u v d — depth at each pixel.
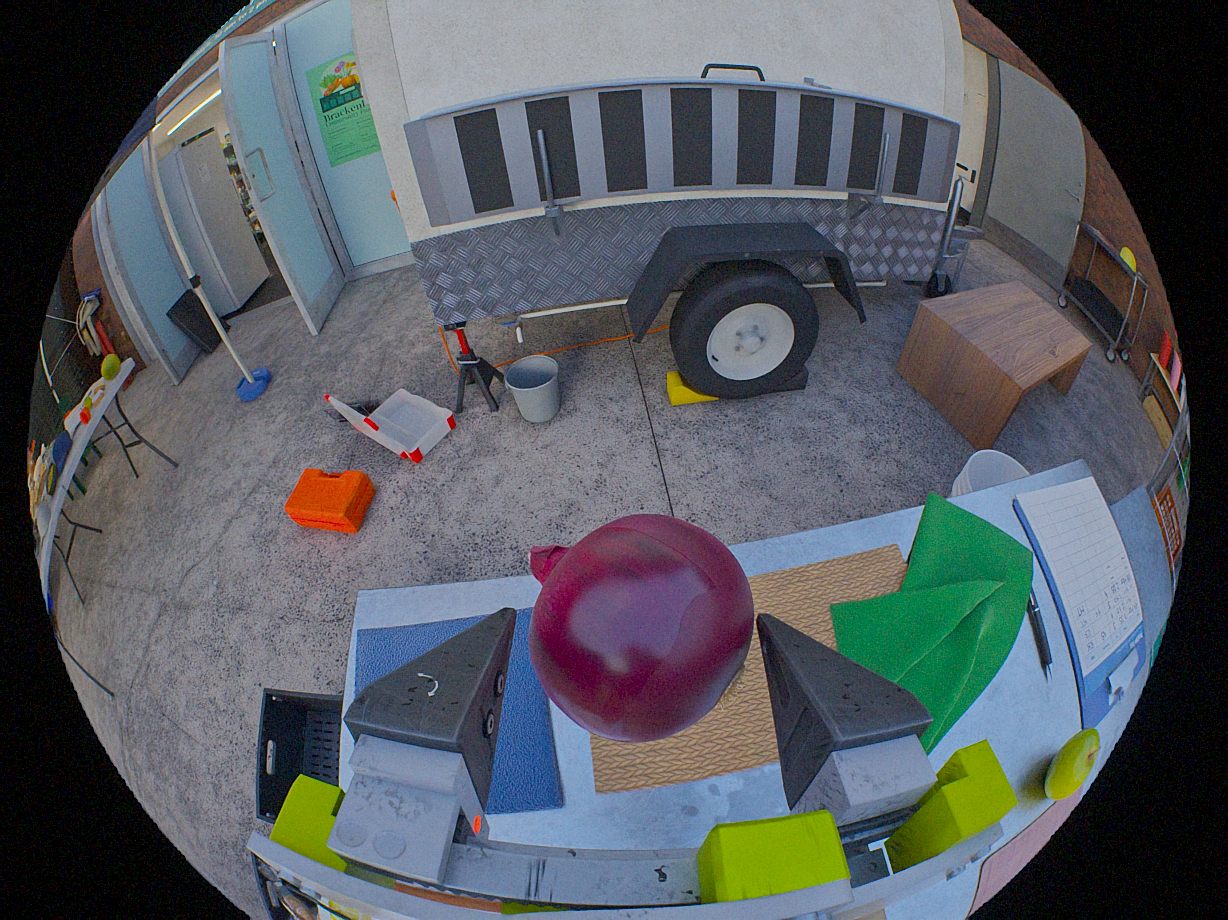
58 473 0.950
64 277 1.622
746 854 0.053
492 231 1.396
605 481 1.646
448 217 1.220
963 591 0.350
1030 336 1.462
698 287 1.521
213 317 1.890
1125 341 1.829
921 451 1.597
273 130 1.924
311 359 2.453
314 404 2.141
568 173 1.170
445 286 1.522
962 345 1.485
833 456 1.625
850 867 0.069
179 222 2.436
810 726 0.089
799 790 0.085
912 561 0.387
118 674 1.080
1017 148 2.185
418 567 1.470
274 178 2.046
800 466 1.610
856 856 0.071
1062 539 0.368
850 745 0.076
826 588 0.390
